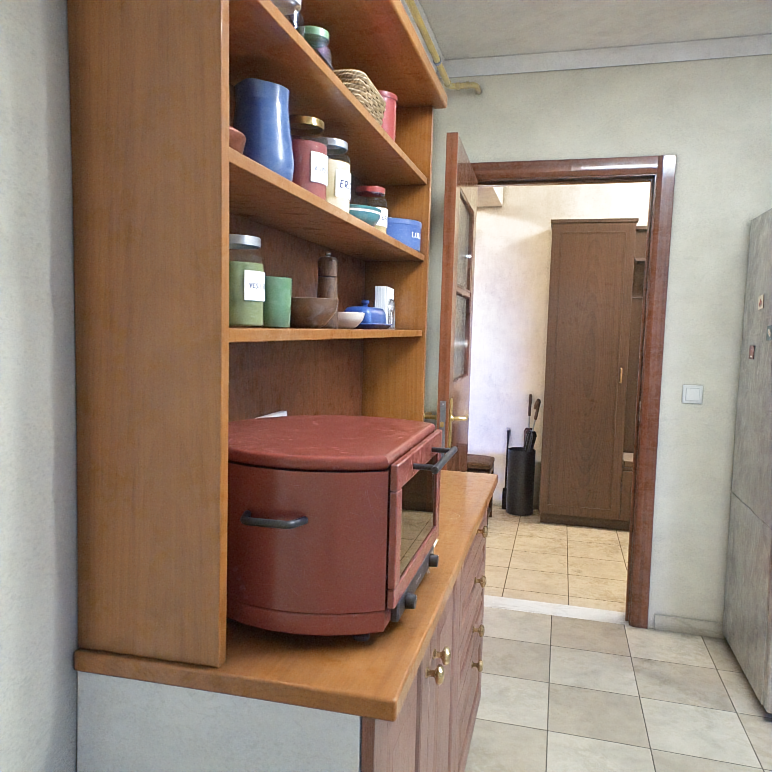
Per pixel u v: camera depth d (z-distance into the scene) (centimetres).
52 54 90.0
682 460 315.1
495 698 258.7
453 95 327.2
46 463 91.9
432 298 337.1
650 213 314.6
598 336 470.6
